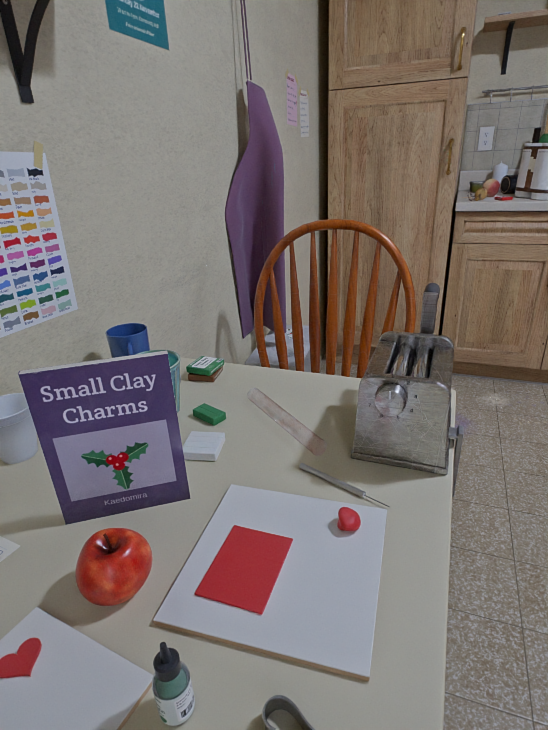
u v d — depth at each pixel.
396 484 0.594
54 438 0.506
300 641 0.402
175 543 0.520
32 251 0.790
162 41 1.053
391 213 2.228
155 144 1.073
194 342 1.344
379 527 0.518
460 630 1.193
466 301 2.280
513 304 2.205
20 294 0.778
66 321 0.880
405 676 0.378
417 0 1.858
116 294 1.004
